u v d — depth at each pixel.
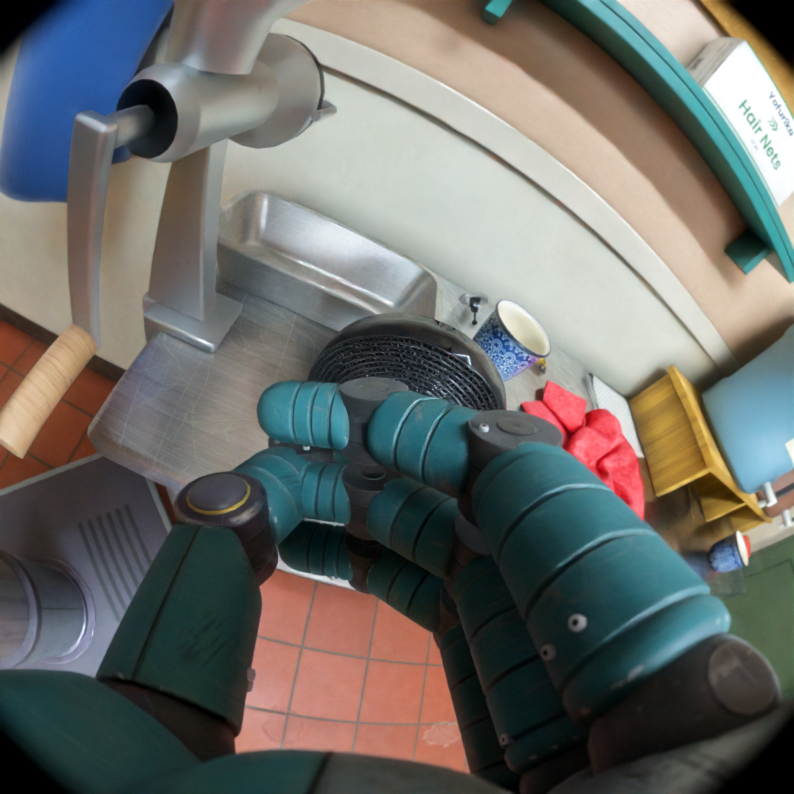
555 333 0.581
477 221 0.454
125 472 0.589
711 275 0.416
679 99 0.206
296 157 0.411
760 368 0.408
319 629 0.837
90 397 0.849
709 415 0.483
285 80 0.163
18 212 0.457
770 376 0.380
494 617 0.078
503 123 0.336
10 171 0.211
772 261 0.319
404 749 0.701
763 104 0.163
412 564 0.137
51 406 0.141
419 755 0.701
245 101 0.139
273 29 0.264
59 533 0.454
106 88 0.226
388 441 0.110
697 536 0.525
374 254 0.375
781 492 0.358
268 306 0.326
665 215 0.374
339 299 0.305
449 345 0.187
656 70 0.192
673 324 0.507
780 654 0.735
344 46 0.284
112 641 0.054
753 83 0.152
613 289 0.489
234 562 0.088
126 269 0.584
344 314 0.322
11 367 0.725
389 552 0.143
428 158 0.396
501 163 0.384
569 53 0.253
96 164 0.087
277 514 0.121
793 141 0.172
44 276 0.607
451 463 0.096
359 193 0.446
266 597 0.825
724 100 0.187
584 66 0.260
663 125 0.282
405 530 0.117
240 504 0.107
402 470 0.111
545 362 0.498
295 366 0.303
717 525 0.621
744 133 0.202
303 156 0.409
